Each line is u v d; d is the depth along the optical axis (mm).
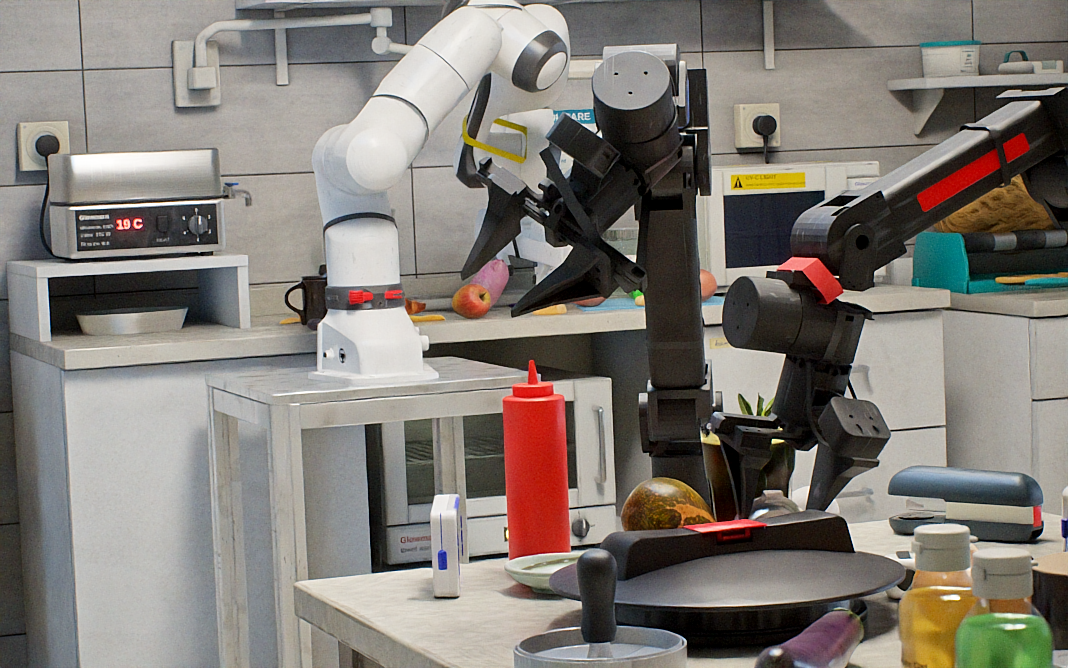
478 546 4334
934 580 1879
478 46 3870
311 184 4636
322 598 2183
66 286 4485
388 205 3912
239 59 4573
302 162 4627
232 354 4087
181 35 4532
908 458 4579
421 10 4692
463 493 4136
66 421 4023
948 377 4906
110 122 4496
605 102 1983
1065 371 4644
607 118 1995
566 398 4374
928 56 4982
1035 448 4640
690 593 1895
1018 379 4674
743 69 4937
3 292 4446
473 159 4297
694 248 2361
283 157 4614
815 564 1956
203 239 4299
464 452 4442
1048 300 4611
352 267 3834
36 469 4286
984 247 4885
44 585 4291
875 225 2133
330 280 3864
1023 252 5169
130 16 4497
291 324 4347
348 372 3806
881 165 5059
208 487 4113
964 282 4838
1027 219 4925
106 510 4055
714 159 4926
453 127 4728
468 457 4349
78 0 4462
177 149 4278
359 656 2216
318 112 4632
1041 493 2320
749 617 1911
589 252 1978
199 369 4095
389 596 2172
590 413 4392
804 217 2162
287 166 4618
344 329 3814
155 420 4074
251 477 4138
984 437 4798
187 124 4546
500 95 4160
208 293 4485
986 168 2182
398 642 1989
